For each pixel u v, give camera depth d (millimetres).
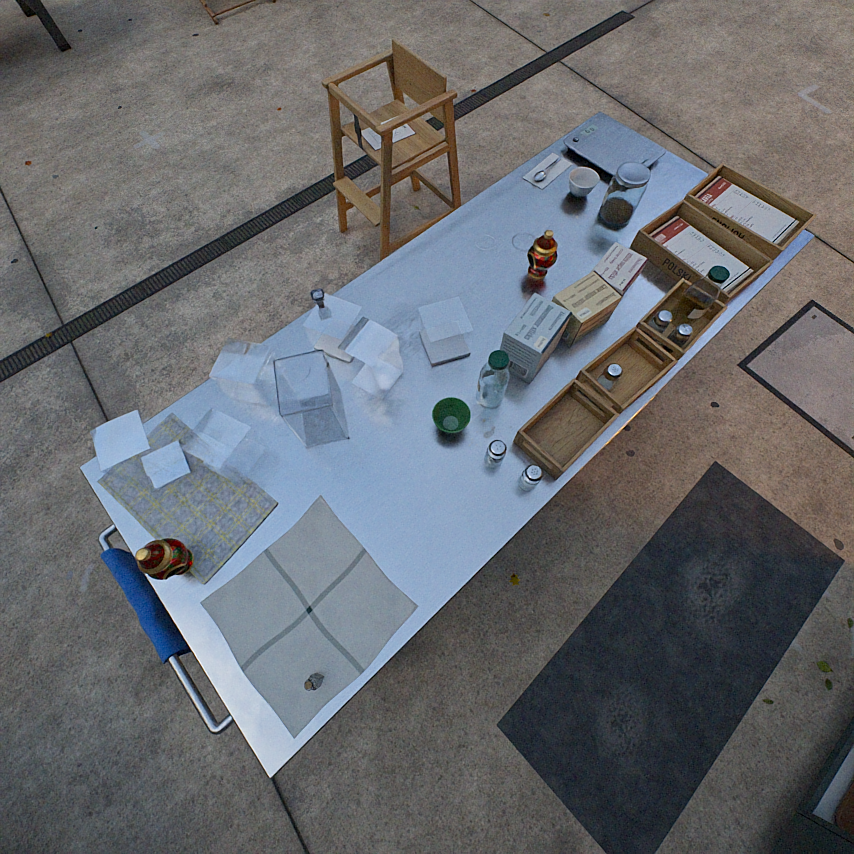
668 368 950
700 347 1043
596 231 1195
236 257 2362
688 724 1492
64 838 1399
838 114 2763
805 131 2703
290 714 758
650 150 1289
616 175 1111
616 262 1079
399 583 842
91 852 1384
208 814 1418
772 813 1398
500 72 2990
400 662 1583
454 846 1377
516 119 2789
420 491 913
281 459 946
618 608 1640
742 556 1706
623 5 3303
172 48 3162
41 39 3233
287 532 882
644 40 3117
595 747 1470
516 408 986
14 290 2293
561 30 3182
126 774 1463
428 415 982
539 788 1432
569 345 1046
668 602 1645
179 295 2264
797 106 2800
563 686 1541
